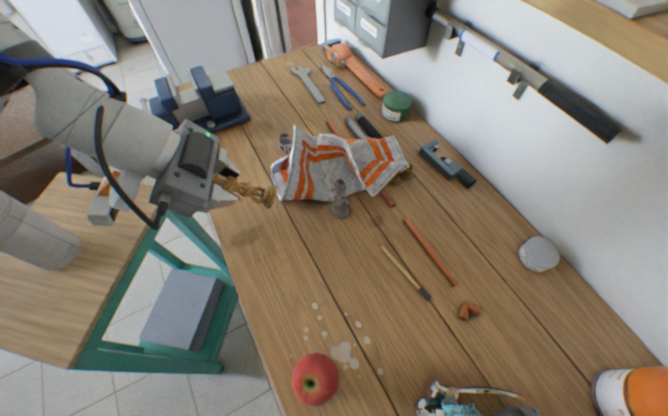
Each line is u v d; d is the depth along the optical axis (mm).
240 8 1703
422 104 742
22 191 1462
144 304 1315
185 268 1264
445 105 669
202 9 1603
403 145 701
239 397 1126
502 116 544
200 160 326
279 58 904
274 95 799
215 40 1773
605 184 425
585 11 191
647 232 395
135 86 2226
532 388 425
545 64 431
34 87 228
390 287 511
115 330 1247
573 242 517
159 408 1094
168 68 1753
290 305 490
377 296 501
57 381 1126
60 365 476
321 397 370
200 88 626
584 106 380
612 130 357
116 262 584
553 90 403
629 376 372
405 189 629
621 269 452
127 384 1134
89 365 521
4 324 508
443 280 519
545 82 411
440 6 557
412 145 702
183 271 1154
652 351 451
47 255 533
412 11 549
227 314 1172
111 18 2512
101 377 1143
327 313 484
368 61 878
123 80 2274
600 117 368
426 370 439
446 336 467
